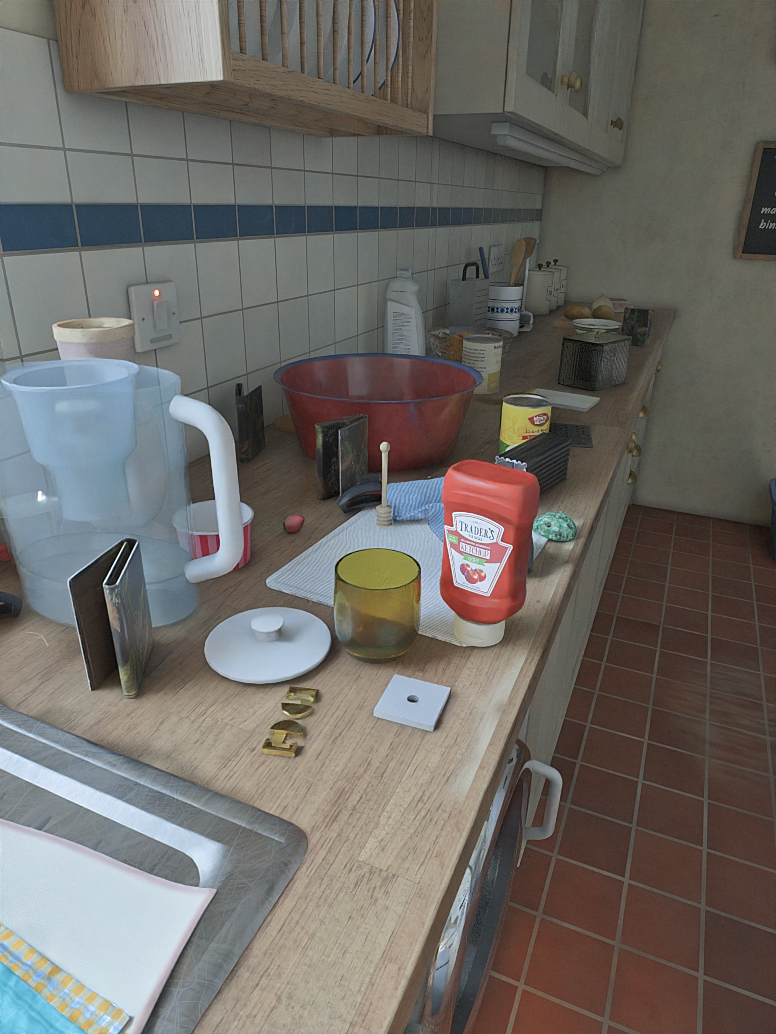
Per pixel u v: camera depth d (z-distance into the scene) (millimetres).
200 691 575
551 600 718
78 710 551
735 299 2769
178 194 942
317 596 711
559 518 857
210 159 987
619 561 2728
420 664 614
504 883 1051
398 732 535
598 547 1677
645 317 2014
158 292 926
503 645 643
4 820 451
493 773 499
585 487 1009
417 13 1092
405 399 1260
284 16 758
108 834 447
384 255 1582
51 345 799
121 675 555
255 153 1079
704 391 2948
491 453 1141
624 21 2180
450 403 1014
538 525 850
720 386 2915
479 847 749
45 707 553
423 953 382
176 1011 341
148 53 691
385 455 829
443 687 575
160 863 428
